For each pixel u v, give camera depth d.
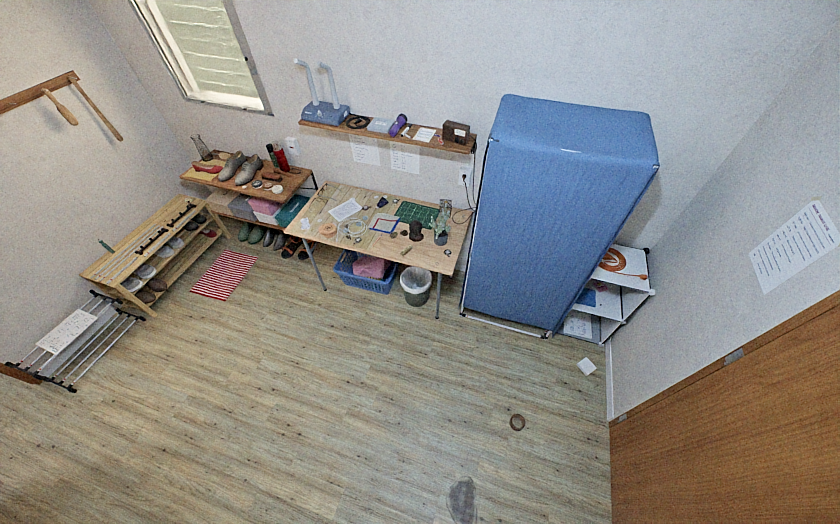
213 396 2.281
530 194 1.594
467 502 1.896
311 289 2.844
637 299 2.085
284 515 1.865
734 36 1.302
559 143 1.461
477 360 2.433
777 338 1.119
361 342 2.529
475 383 2.327
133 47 2.267
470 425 2.155
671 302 1.787
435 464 2.017
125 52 2.321
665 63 1.432
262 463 2.026
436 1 1.525
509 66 1.630
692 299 1.615
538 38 1.508
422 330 2.590
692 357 1.511
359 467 2.010
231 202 2.777
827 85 1.165
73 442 2.105
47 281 2.246
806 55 1.279
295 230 2.260
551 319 2.304
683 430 1.451
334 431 2.137
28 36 1.898
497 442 2.091
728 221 1.498
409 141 1.901
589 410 2.209
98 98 2.272
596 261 1.780
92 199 2.378
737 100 1.449
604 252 1.734
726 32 1.301
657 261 2.049
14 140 1.943
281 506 1.891
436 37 1.636
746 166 1.471
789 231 1.170
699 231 1.696
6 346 2.126
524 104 1.657
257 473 1.993
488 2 1.467
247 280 2.909
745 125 1.507
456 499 1.907
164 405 2.245
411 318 2.659
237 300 2.777
